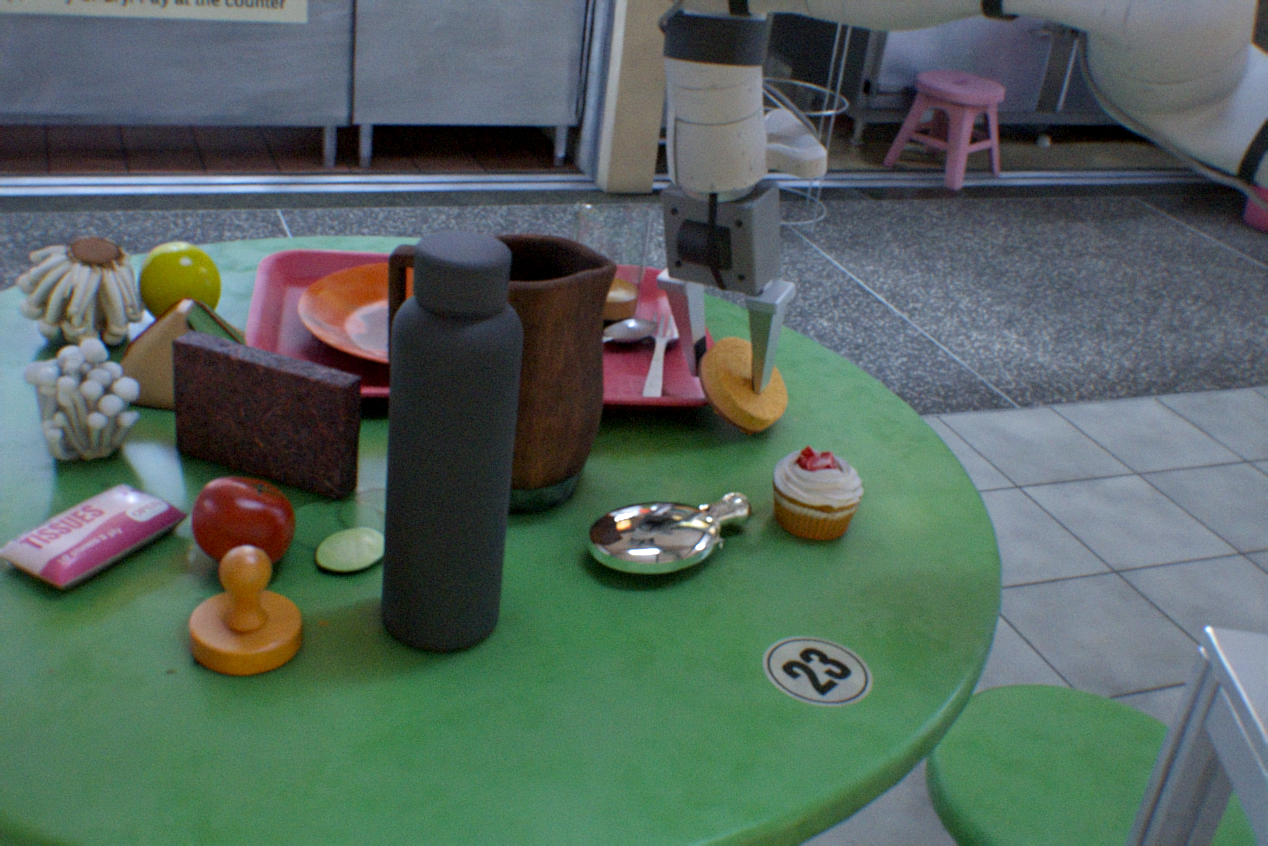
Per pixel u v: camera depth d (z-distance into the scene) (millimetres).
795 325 3319
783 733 813
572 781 756
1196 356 3447
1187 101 803
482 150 4258
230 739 754
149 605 850
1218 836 1228
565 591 915
